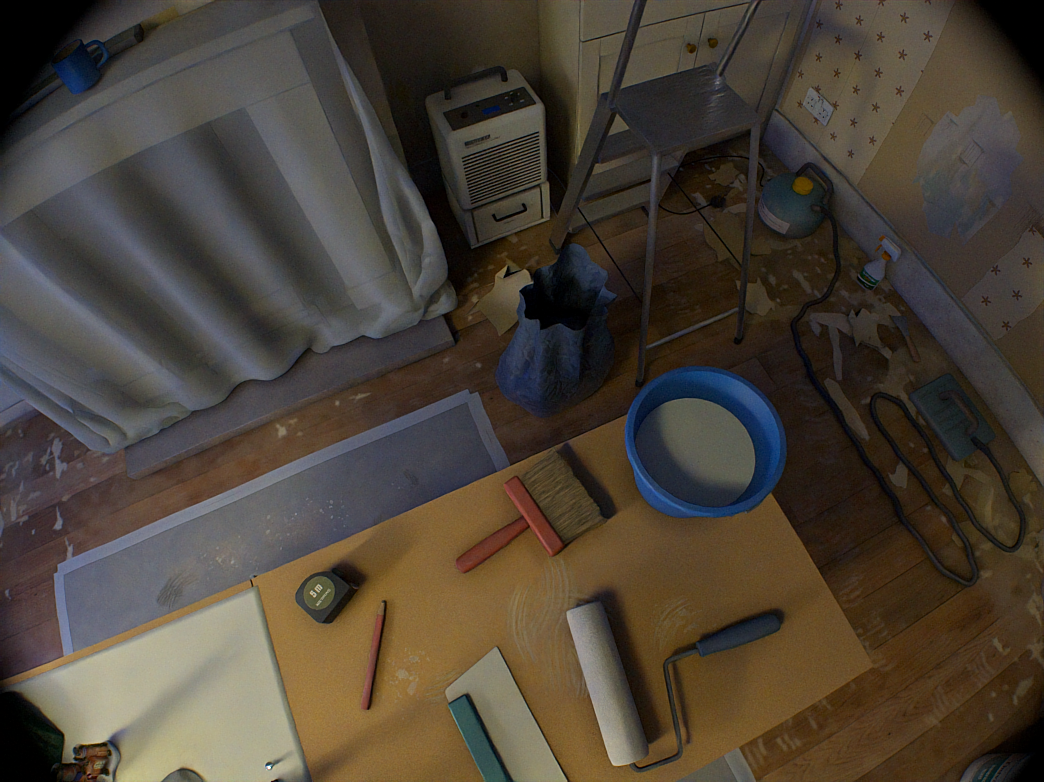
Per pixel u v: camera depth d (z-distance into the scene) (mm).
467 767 751
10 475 1775
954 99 1388
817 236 2039
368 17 1509
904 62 1485
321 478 1718
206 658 824
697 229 2073
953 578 1485
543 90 1975
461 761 754
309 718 784
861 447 1664
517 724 770
